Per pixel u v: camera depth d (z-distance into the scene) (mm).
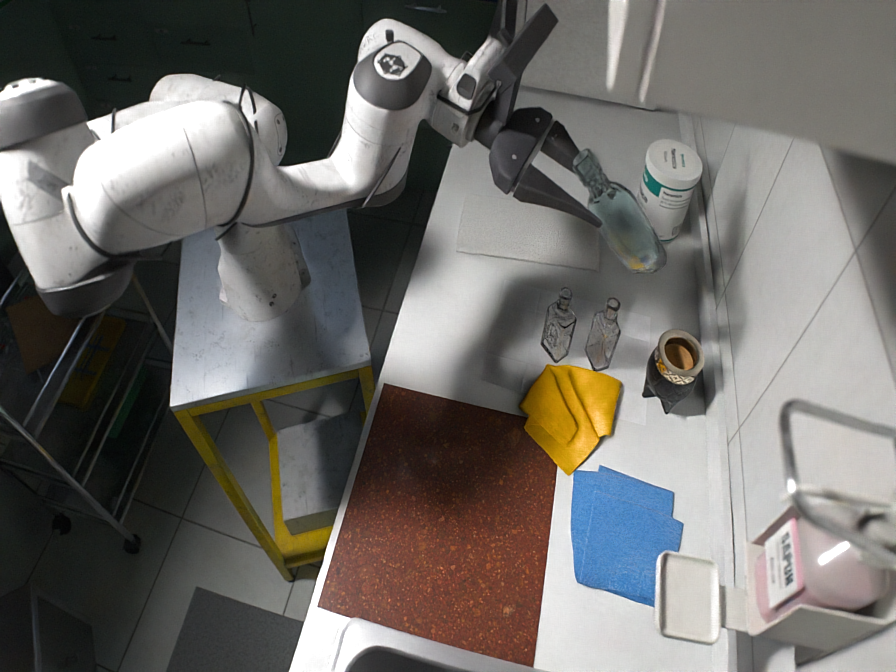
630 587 737
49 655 1243
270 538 1405
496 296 1054
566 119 1385
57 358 1315
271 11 2093
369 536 795
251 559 1652
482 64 635
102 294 534
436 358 975
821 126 289
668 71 296
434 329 1010
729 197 978
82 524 1693
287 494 1513
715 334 937
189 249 1135
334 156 715
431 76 672
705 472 845
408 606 739
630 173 1264
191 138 492
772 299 736
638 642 706
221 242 922
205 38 2242
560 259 1096
